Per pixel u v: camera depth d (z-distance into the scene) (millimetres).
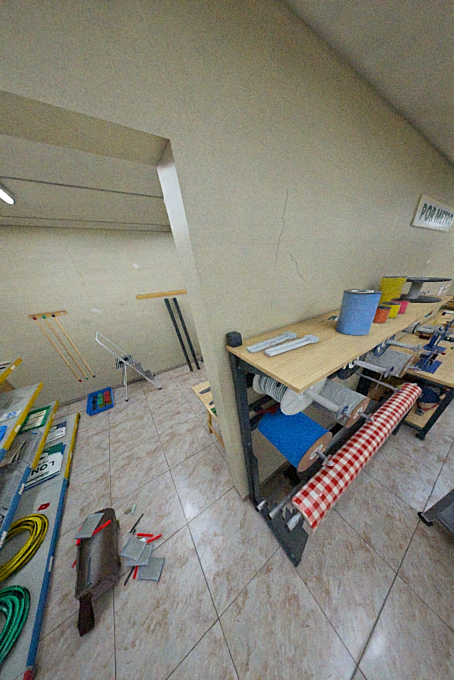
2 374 1399
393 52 490
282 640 821
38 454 1395
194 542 1132
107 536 1059
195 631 854
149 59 309
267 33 385
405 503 1247
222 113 393
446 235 1632
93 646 835
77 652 824
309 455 730
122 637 851
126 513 1283
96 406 2346
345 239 811
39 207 1408
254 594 940
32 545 1059
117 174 1008
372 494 1306
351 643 806
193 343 3153
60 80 270
